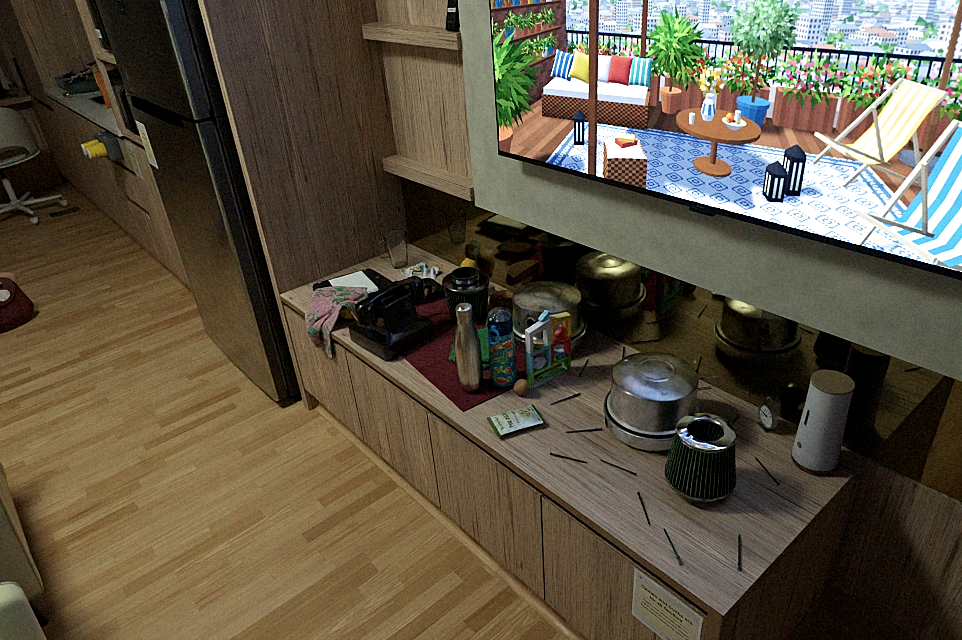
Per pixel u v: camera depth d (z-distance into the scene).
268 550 2.099
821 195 1.246
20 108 5.268
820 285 1.386
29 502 2.364
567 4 1.522
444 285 2.086
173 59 2.051
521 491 1.614
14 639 1.245
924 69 1.047
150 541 2.167
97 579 2.051
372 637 1.815
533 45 1.647
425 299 2.166
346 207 2.481
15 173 5.394
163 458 2.515
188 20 2.013
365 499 2.257
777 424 1.634
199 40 2.047
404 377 1.921
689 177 1.450
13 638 1.244
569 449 1.612
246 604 1.934
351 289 2.320
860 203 1.198
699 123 1.382
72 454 2.574
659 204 1.622
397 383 1.921
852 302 1.347
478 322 2.132
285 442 2.542
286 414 2.691
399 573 1.988
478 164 2.100
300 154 2.290
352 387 2.227
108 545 2.165
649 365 1.593
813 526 1.406
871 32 1.083
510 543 1.769
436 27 2.065
